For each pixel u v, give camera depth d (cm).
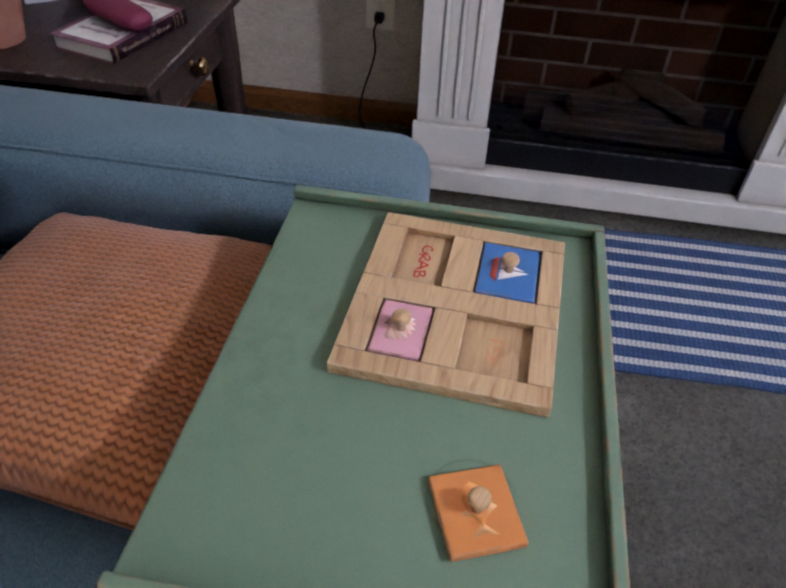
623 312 154.7
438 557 48.5
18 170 92.5
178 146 90.3
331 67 204.0
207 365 70.2
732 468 126.2
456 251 71.0
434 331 62.6
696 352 146.5
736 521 118.4
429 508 51.3
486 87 167.8
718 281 163.5
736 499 121.5
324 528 49.8
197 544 48.6
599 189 178.8
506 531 49.3
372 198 77.3
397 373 58.9
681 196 177.3
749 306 157.5
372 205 77.6
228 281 78.4
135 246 82.0
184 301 74.9
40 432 63.5
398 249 70.9
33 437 63.4
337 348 60.7
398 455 54.5
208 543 48.7
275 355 61.6
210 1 131.5
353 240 73.9
